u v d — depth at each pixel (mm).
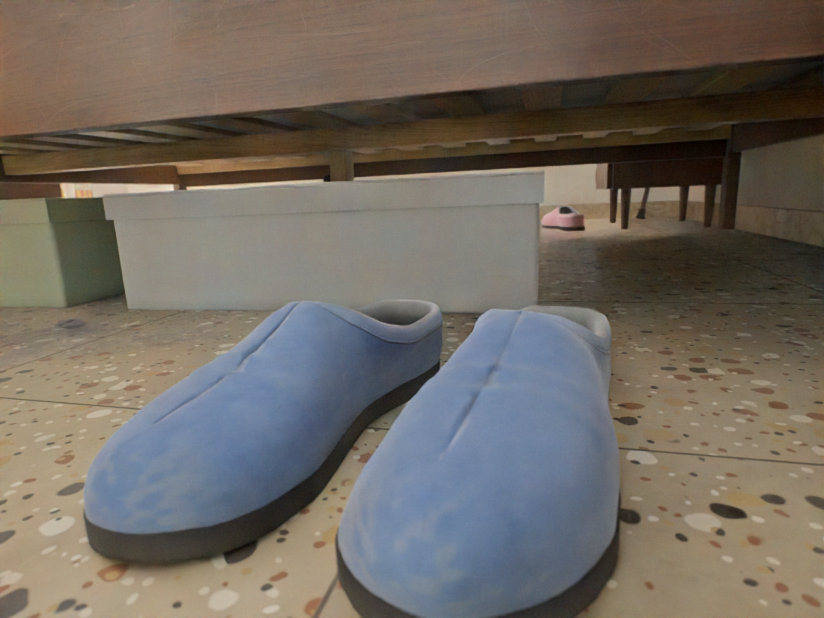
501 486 162
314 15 392
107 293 843
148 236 706
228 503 210
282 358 267
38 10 455
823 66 756
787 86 871
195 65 427
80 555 217
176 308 720
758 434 294
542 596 159
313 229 643
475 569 150
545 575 158
